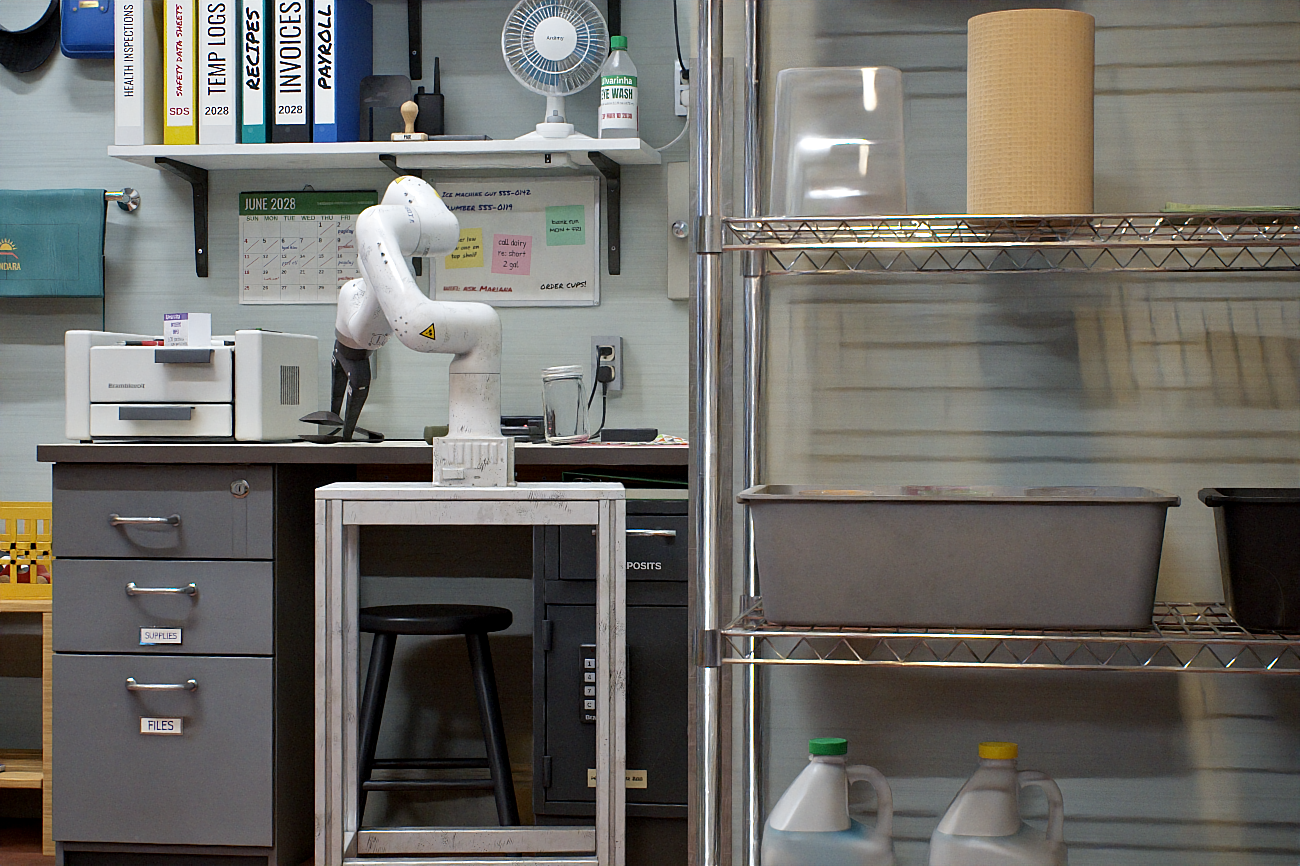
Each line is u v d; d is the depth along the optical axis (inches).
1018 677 107.21
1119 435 106.43
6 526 184.43
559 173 181.16
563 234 180.86
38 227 183.43
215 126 174.03
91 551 163.65
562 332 181.27
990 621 92.28
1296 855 105.54
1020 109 91.04
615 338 178.83
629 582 157.61
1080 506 91.32
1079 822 106.90
